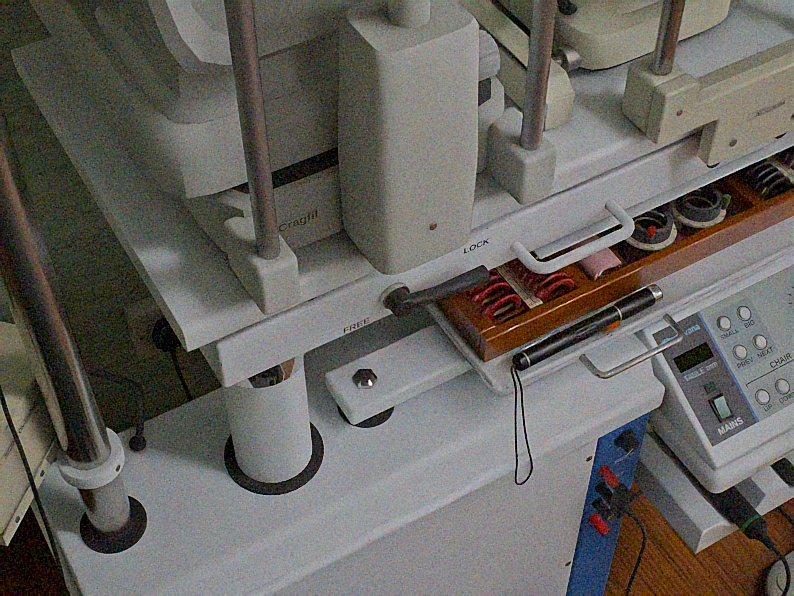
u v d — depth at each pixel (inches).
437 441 45.47
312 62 33.05
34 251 32.01
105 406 66.83
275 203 34.15
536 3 32.27
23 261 31.97
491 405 46.54
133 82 33.43
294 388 40.85
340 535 44.06
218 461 44.94
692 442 49.12
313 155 34.54
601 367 47.73
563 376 47.44
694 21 41.82
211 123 32.33
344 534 44.13
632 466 52.88
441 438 45.55
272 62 32.36
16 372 37.58
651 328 49.26
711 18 42.22
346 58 30.52
